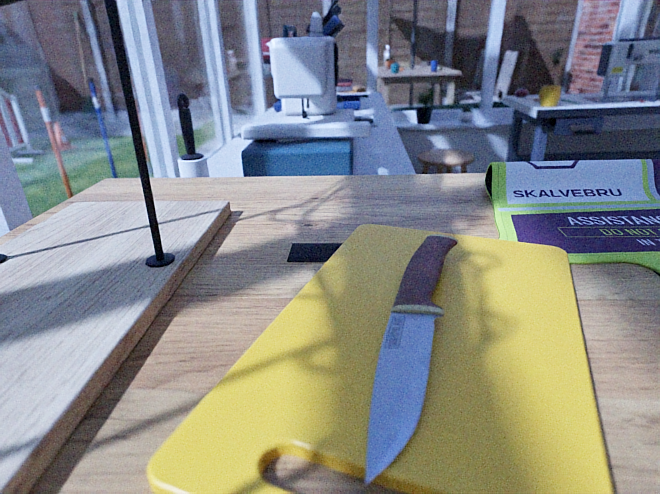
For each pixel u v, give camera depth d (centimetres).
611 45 216.3
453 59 637.8
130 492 21.9
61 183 396.5
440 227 50.4
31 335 30.9
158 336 33.3
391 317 31.9
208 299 37.8
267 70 584.6
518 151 276.8
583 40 597.4
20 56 672.1
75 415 25.4
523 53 631.0
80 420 25.8
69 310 33.6
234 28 638.3
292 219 54.1
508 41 625.4
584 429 23.4
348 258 42.3
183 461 22.1
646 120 224.4
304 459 23.2
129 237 46.0
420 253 39.2
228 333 33.3
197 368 29.9
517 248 43.5
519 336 30.7
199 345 32.1
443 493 20.4
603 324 33.0
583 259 41.6
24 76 628.2
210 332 33.5
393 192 62.2
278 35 638.8
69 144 530.4
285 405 25.3
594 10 571.2
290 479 22.2
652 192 56.1
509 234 47.3
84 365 27.8
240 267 43.0
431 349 29.6
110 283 37.2
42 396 25.5
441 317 31.3
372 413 24.3
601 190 56.7
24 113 627.0
